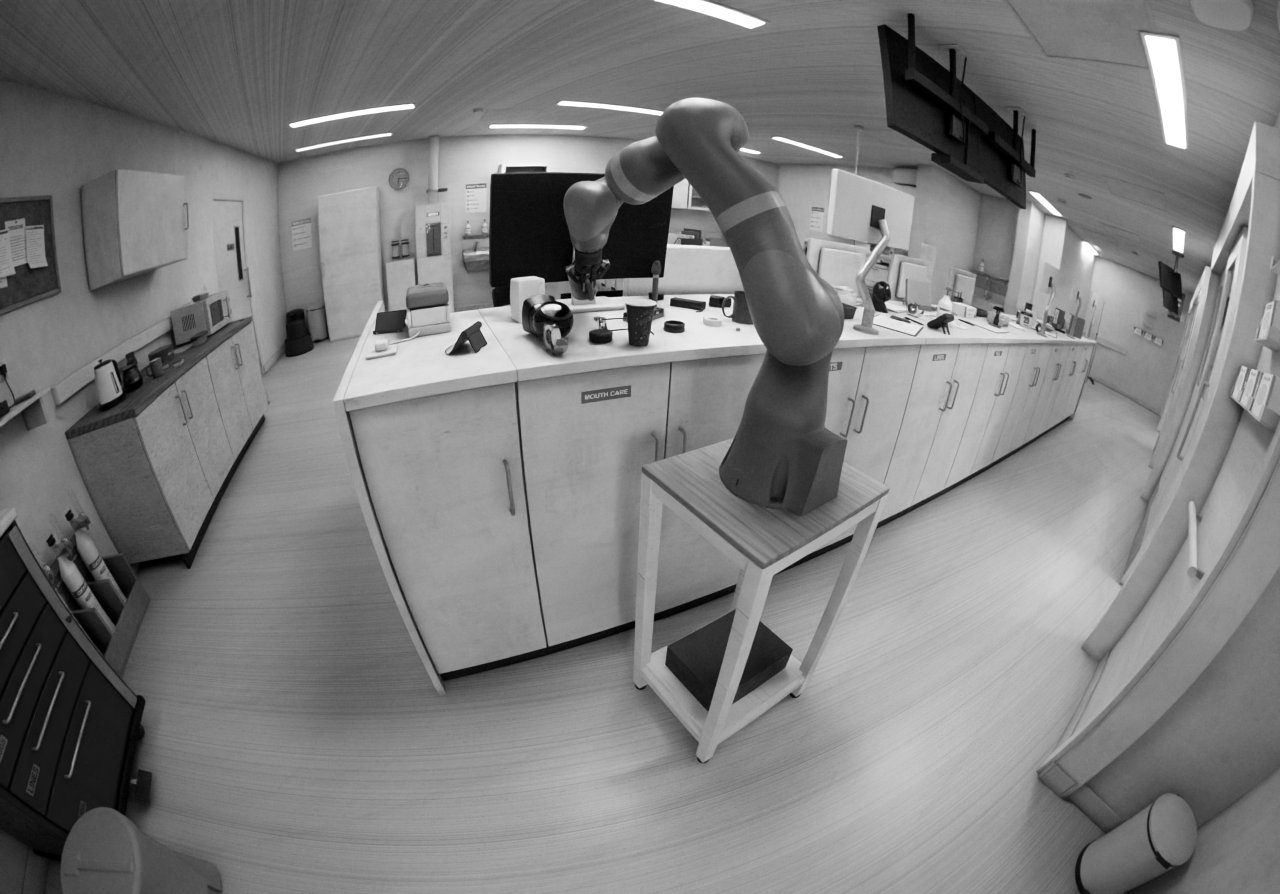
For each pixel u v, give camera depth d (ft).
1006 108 5.968
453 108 11.456
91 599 2.690
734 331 4.492
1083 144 5.609
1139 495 8.585
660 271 5.103
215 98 4.494
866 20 4.588
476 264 18.797
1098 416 14.695
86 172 2.297
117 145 2.883
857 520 3.157
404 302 17.973
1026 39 3.163
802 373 2.927
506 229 4.227
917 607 5.769
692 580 5.354
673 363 3.898
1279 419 1.081
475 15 5.107
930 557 6.740
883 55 4.553
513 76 9.025
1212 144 2.164
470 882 2.523
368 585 5.565
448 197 17.518
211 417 6.299
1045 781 2.944
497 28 5.842
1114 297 18.888
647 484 3.414
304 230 14.801
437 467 3.319
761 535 2.766
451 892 2.388
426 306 3.919
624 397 3.829
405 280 17.555
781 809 3.397
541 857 2.881
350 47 5.028
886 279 17.964
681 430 4.196
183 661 3.463
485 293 20.510
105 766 1.319
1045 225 14.987
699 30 6.276
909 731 4.032
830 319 2.474
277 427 9.494
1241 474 1.791
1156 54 1.571
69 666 1.404
